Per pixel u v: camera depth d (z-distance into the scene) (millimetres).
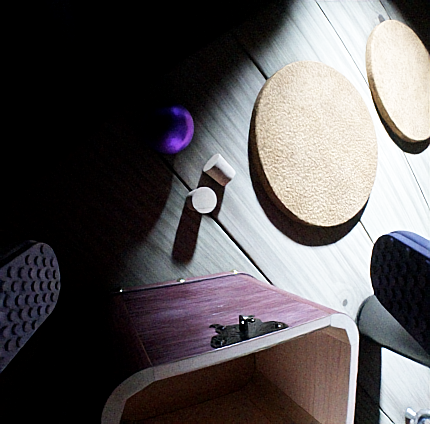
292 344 234
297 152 303
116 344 150
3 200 809
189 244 267
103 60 924
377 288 93
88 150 229
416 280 73
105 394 118
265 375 275
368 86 374
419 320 71
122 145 241
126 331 161
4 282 66
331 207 325
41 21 831
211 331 157
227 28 534
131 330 161
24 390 206
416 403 453
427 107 420
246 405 259
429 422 483
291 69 300
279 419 233
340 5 352
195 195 245
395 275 83
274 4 305
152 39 395
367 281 374
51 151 866
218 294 220
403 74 392
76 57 285
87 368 229
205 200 249
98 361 150
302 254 324
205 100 272
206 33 500
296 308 182
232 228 286
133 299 217
